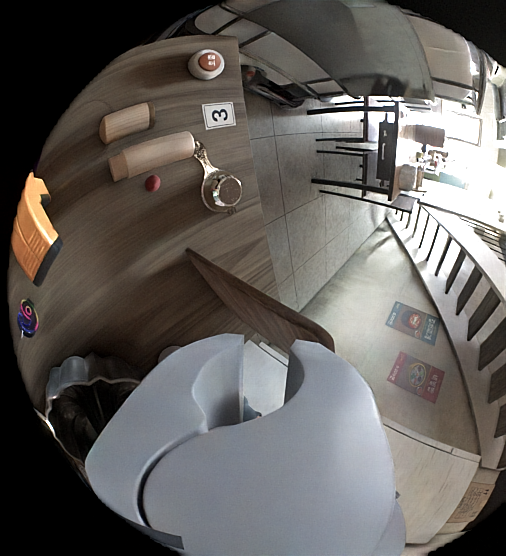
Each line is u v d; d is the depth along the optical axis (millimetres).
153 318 282
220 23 192
